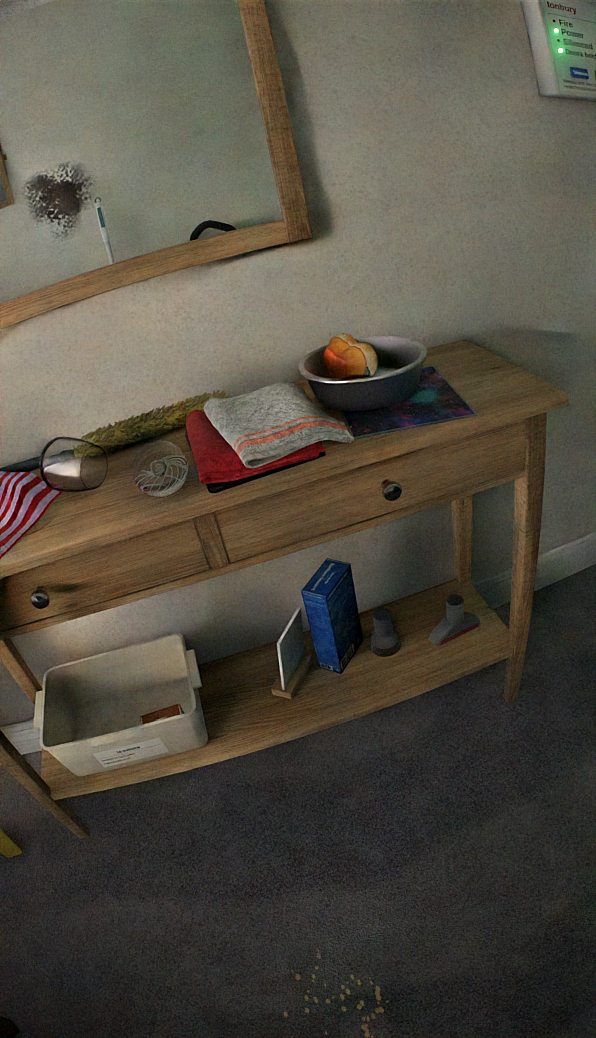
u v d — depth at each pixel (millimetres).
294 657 1216
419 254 1039
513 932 814
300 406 857
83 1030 709
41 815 1206
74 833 1131
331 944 874
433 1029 674
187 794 1237
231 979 826
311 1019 734
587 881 858
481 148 952
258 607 1353
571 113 941
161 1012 761
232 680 1276
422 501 910
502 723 1251
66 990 793
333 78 824
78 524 782
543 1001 666
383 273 1042
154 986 814
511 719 1254
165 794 1243
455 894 919
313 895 977
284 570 1320
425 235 1022
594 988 652
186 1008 770
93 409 1020
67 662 1285
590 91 860
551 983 694
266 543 864
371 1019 717
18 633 821
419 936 856
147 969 850
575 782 1064
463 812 1079
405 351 989
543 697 1283
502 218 1039
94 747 1002
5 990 772
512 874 925
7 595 784
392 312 1086
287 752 1306
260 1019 743
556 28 774
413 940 851
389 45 807
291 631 1163
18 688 1285
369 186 948
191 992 802
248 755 1315
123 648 1225
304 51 785
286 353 1073
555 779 1086
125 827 1169
